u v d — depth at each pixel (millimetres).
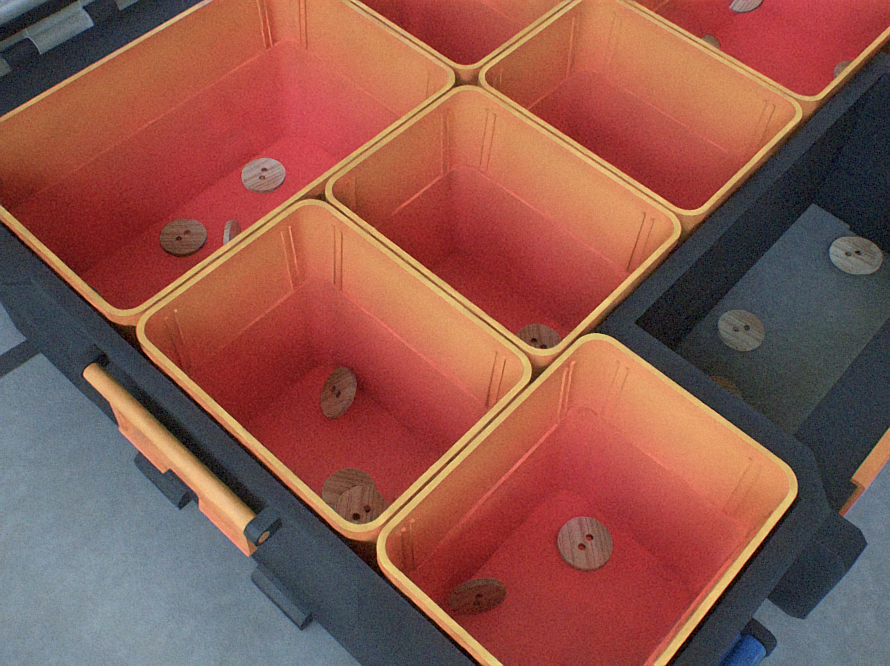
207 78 431
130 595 365
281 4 438
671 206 357
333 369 414
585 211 383
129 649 354
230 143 462
